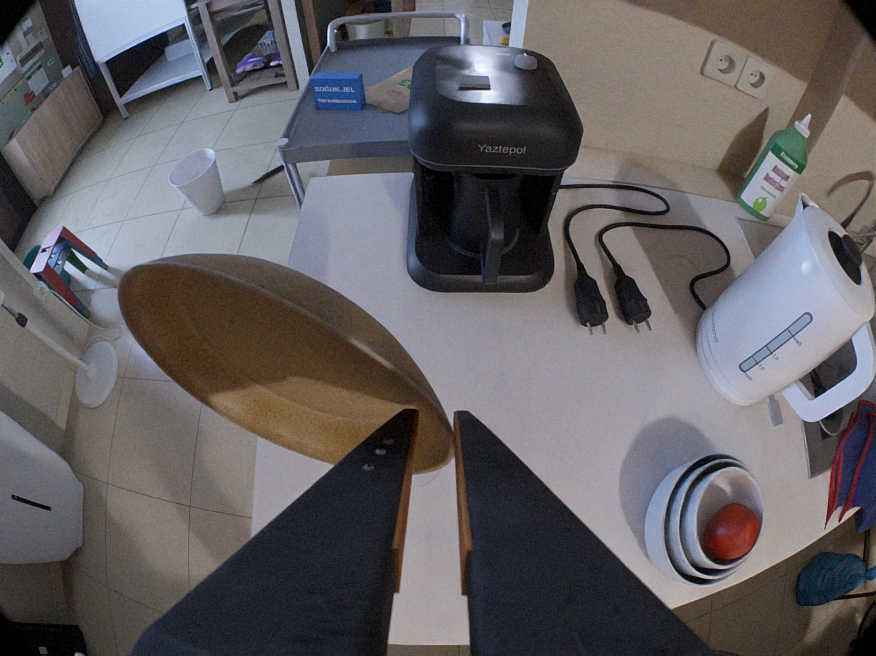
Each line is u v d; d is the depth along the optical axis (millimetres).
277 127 2086
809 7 230
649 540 343
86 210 1881
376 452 112
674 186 616
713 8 341
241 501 1191
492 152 336
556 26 444
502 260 492
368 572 62
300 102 774
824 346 274
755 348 356
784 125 498
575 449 419
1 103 1055
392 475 99
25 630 414
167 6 1584
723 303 416
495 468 105
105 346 1409
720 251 552
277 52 2211
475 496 91
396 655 975
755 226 583
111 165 2086
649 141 621
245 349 167
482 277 454
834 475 364
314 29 1877
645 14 394
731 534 279
